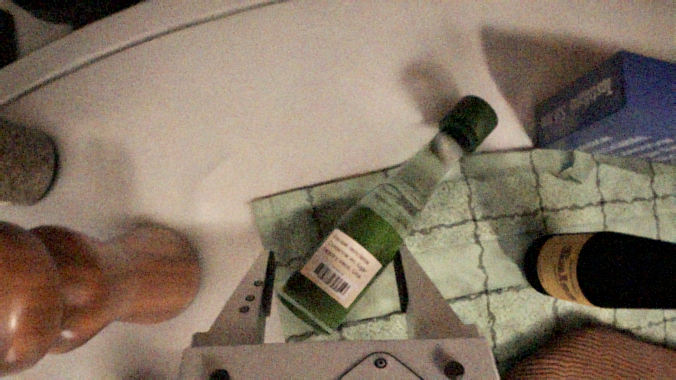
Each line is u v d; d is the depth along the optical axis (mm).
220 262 195
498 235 203
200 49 162
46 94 155
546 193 199
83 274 103
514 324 217
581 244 155
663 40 180
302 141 183
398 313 209
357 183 188
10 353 79
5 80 147
